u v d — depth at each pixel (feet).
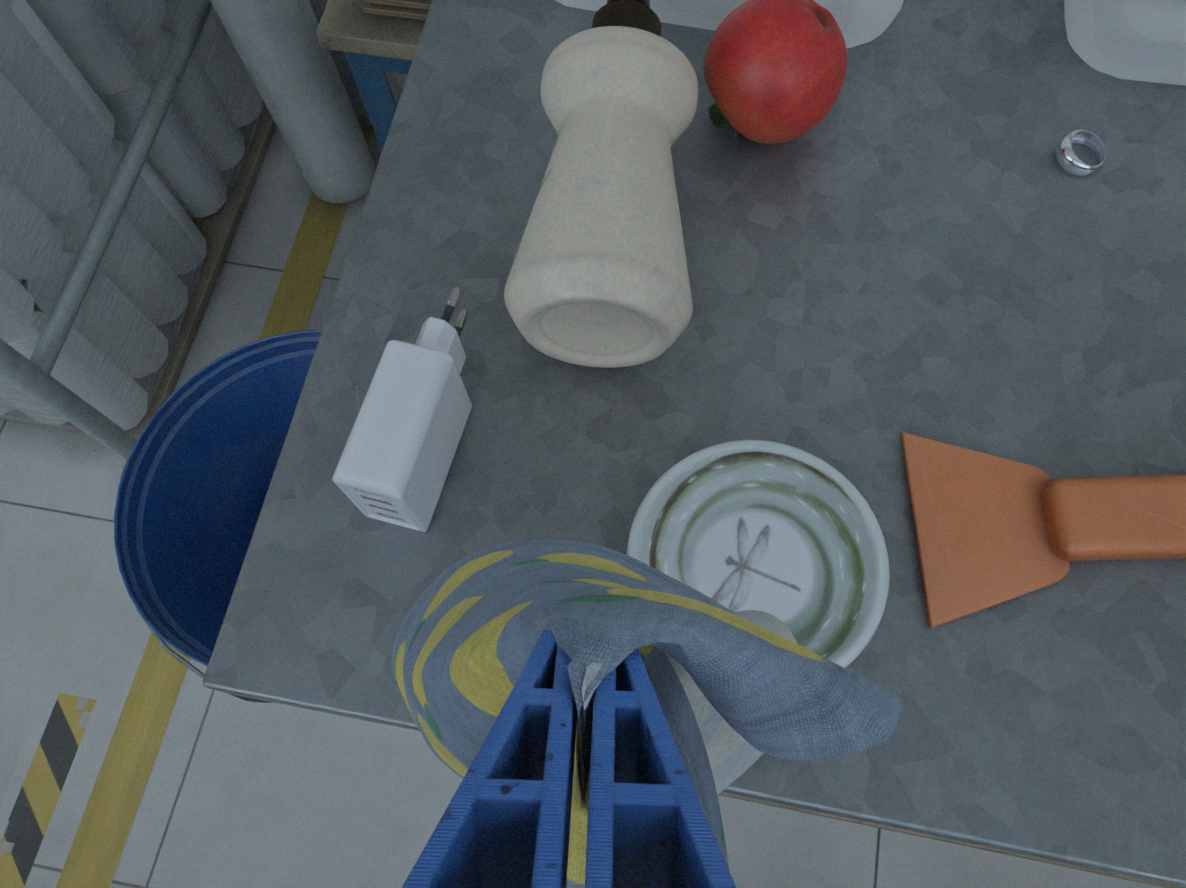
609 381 1.319
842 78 1.348
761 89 1.309
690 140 1.466
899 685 1.157
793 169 1.440
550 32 1.553
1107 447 1.261
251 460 3.551
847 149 1.450
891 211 1.407
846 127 1.465
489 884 0.297
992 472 1.236
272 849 3.552
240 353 3.194
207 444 3.324
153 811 3.614
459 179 1.452
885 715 0.405
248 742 3.695
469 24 1.565
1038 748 1.126
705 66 1.379
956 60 1.506
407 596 1.216
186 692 3.773
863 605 1.134
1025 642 1.171
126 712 3.747
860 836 3.506
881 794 1.112
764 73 1.297
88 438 4.191
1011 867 3.454
